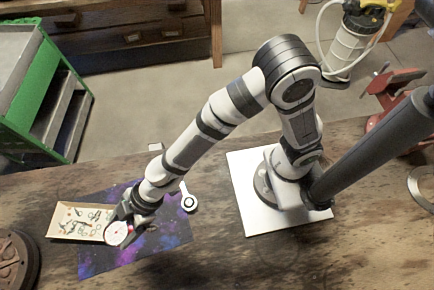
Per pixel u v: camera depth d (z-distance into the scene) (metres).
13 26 1.489
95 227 0.773
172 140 1.967
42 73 1.510
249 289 0.689
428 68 2.284
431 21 0.181
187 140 0.356
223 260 0.725
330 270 0.708
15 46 1.468
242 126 2.018
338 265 0.713
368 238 0.746
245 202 0.792
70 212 0.797
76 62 2.402
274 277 0.702
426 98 0.263
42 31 1.504
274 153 0.631
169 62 2.376
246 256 0.729
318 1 2.794
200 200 0.811
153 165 0.434
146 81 2.267
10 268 0.668
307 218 0.765
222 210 0.795
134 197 0.457
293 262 0.719
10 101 1.287
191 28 2.280
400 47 2.421
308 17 2.663
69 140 1.898
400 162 0.862
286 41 0.273
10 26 1.489
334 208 0.791
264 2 2.802
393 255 0.723
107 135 2.000
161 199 0.499
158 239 0.754
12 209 0.807
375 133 0.334
